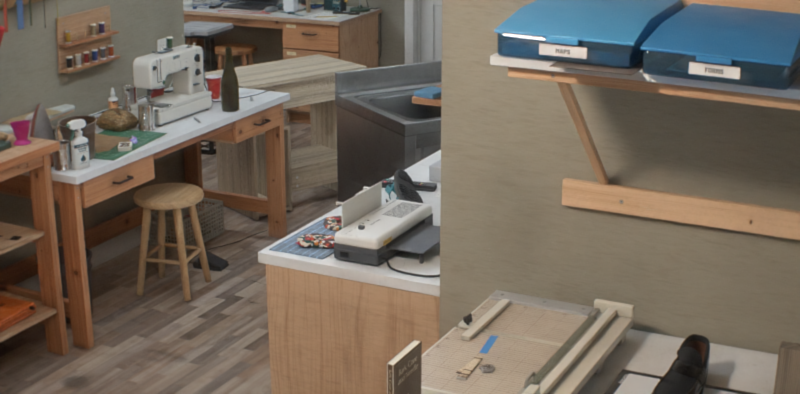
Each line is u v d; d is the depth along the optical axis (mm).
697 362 2645
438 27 8691
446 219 3179
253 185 6565
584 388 2716
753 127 2756
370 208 3649
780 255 2808
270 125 6045
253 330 5238
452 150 3116
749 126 2760
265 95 6092
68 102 5614
